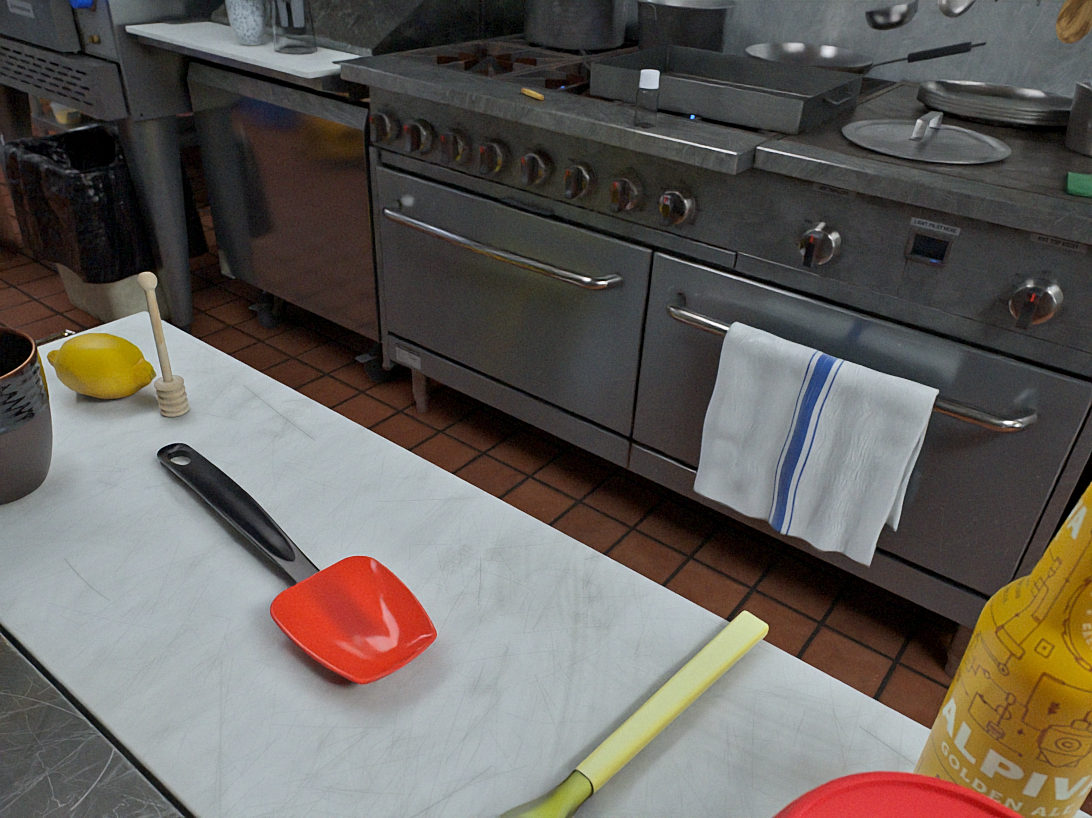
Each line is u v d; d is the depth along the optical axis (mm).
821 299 1450
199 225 2658
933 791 272
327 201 2157
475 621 473
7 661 412
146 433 612
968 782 324
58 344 714
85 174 2338
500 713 423
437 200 1859
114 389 626
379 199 1974
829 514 1468
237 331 2696
